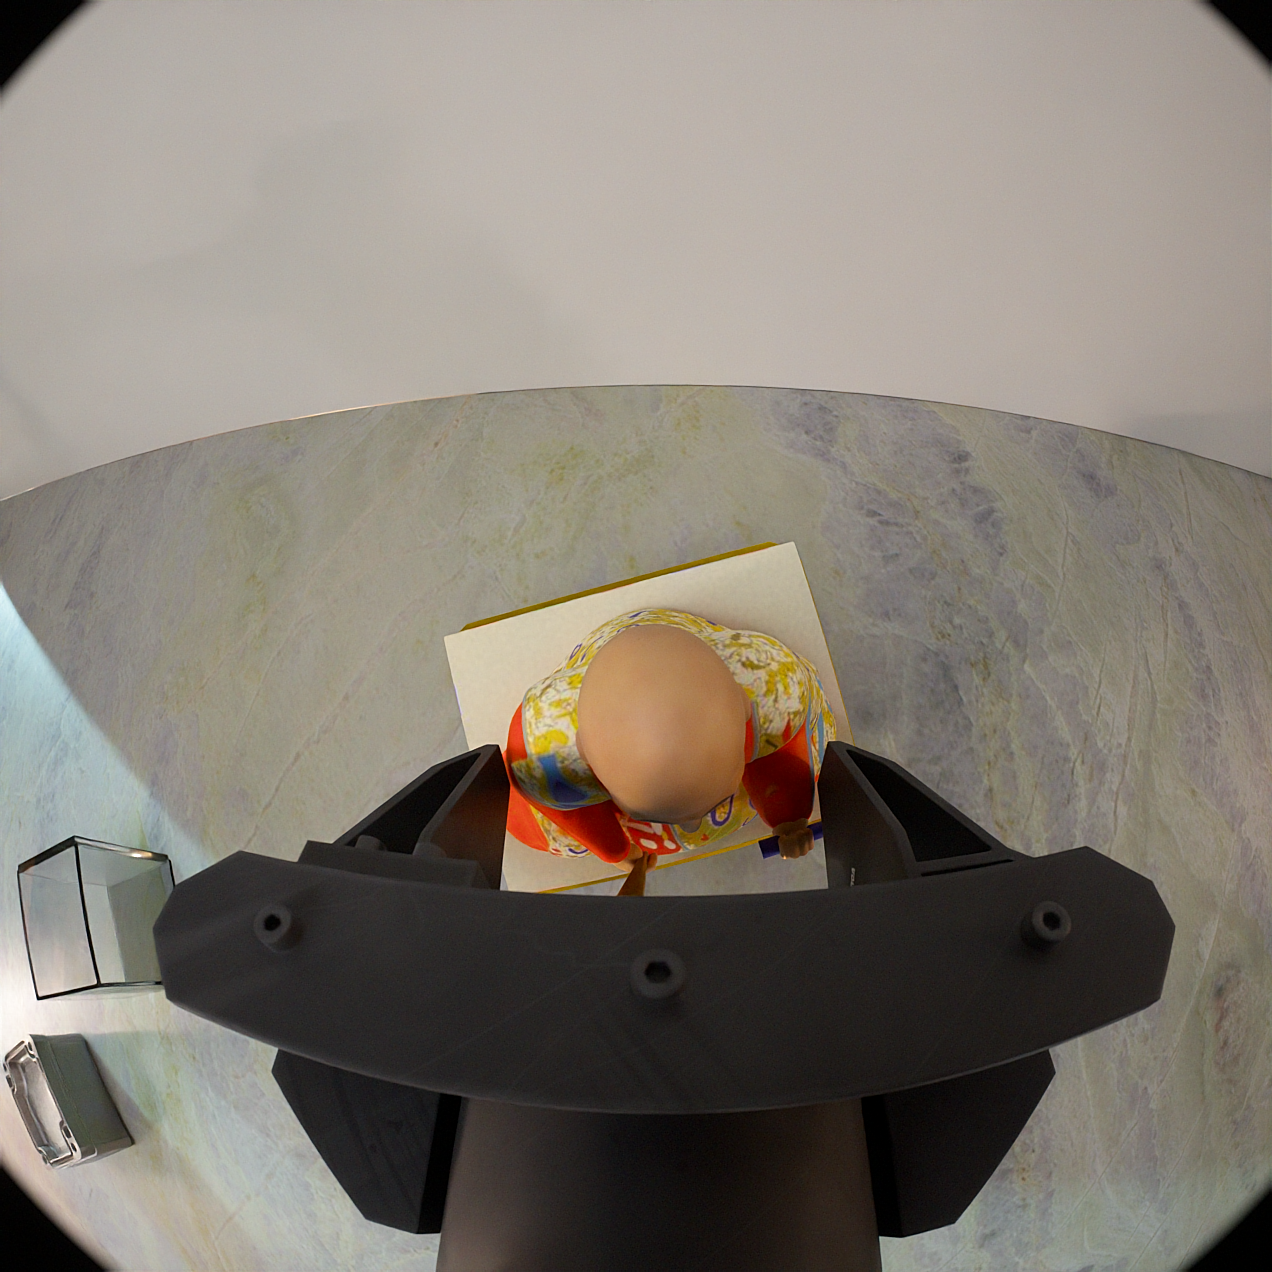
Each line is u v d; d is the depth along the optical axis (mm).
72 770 260
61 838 237
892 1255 138
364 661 290
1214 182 141
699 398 366
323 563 321
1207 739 241
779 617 163
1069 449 345
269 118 170
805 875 235
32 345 245
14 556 363
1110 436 353
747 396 366
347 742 270
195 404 355
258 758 266
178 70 121
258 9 109
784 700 105
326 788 259
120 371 303
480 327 325
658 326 327
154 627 308
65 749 267
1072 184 188
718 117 200
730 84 182
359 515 336
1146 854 218
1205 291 210
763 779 120
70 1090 133
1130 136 145
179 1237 116
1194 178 146
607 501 329
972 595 293
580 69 177
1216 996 169
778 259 276
